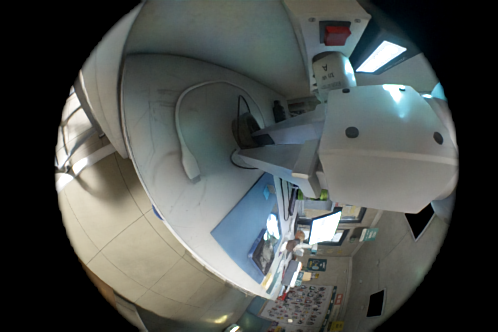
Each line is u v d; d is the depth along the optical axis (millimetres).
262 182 216
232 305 1128
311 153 60
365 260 1363
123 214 391
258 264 176
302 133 96
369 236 1224
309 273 900
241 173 164
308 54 67
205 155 110
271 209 256
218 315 757
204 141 108
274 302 1725
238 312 1193
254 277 179
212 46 72
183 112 84
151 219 601
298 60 131
